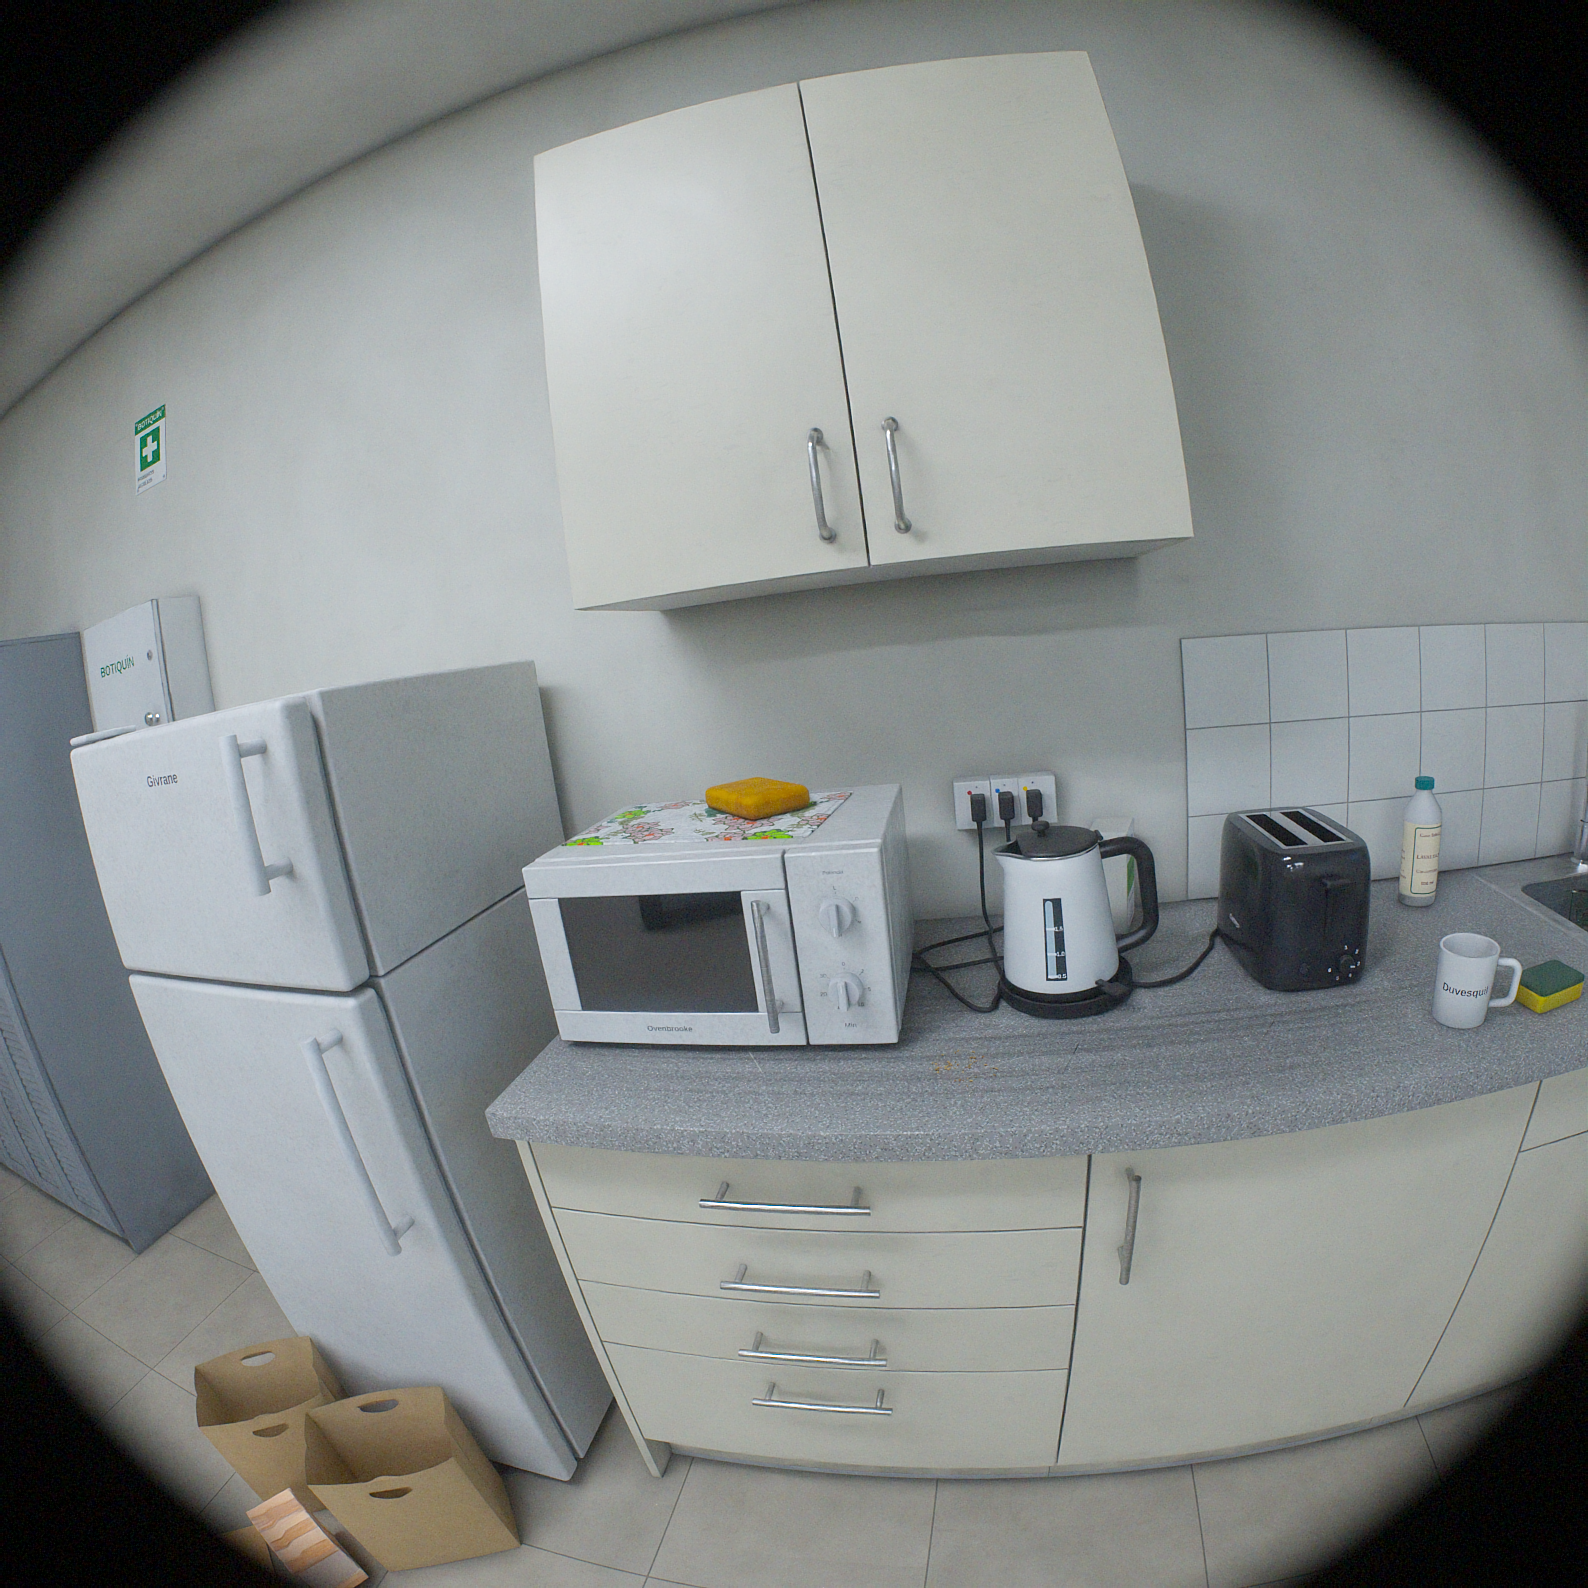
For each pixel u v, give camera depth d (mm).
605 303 929
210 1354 1264
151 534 1554
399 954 942
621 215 896
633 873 953
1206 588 1158
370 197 1266
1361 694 1130
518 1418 1005
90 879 1696
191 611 1530
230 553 1509
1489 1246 707
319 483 1425
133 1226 1582
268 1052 906
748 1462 1117
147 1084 1776
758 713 1349
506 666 1255
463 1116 1020
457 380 1322
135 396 1489
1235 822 1044
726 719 1362
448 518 1384
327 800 857
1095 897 949
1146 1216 788
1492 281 898
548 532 1352
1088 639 1215
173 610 1476
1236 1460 922
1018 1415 897
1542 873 1034
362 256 1299
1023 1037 929
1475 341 941
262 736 790
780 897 922
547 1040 1273
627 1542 944
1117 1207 792
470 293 1279
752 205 864
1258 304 1030
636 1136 844
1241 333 1050
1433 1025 740
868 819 1017
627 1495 1049
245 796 753
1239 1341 805
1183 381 1091
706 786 1395
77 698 1682
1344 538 1088
